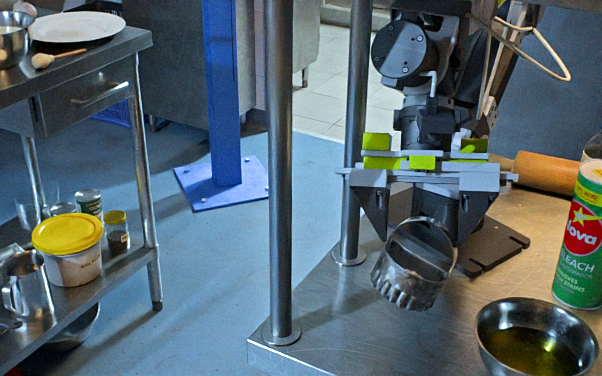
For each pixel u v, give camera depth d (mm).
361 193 807
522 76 1934
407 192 1113
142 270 2436
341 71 4127
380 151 802
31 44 1721
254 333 841
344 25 4872
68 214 2031
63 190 2894
